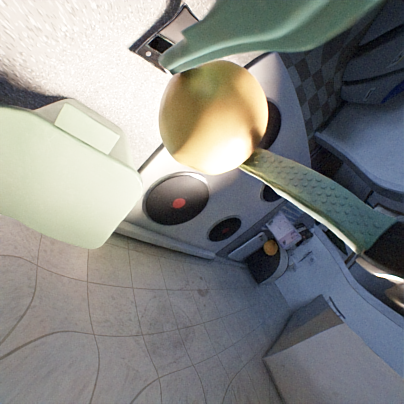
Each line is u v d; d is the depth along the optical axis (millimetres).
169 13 149
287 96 322
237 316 539
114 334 211
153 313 313
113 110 242
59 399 117
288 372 327
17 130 80
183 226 516
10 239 157
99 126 120
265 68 262
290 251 1277
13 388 111
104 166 141
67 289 209
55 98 179
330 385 289
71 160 125
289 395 314
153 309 322
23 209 126
